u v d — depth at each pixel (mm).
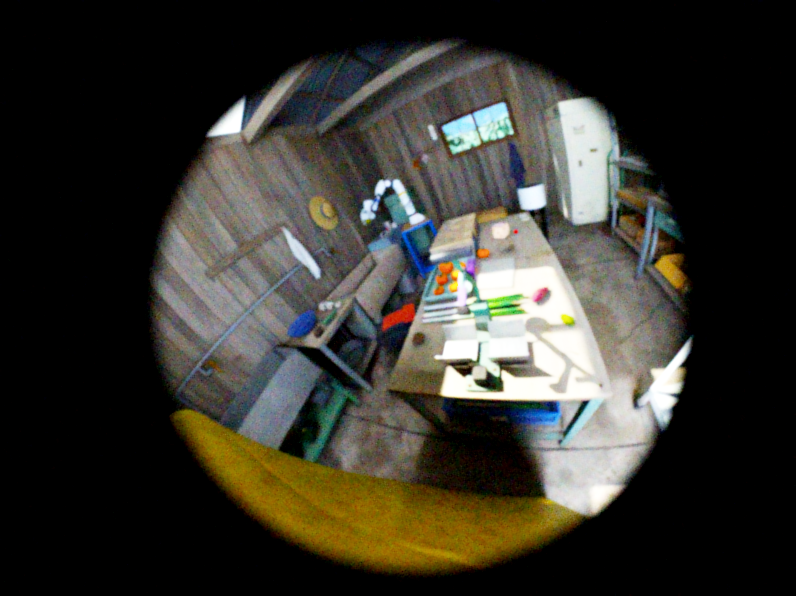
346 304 1643
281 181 1605
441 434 1202
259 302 1383
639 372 859
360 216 2686
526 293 810
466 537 146
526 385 527
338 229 2287
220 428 284
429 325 928
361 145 2820
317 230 2006
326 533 94
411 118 2514
